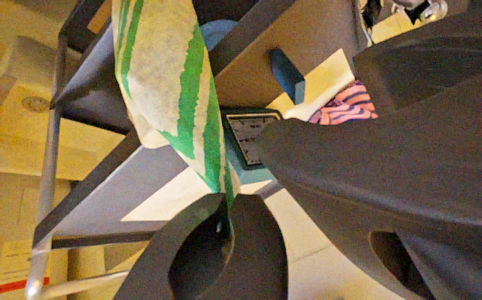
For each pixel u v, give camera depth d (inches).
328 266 21.55
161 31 8.31
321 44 10.43
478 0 11.05
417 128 2.16
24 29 32.37
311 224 23.43
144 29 8.69
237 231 4.36
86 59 19.31
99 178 12.02
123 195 15.13
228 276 3.49
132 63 8.39
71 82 20.44
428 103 2.29
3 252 37.20
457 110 2.04
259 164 9.86
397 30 7.79
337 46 10.91
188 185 17.33
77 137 49.01
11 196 42.48
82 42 30.96
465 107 2.02
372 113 15.78
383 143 2.26
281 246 3.95
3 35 32.08
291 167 2.88
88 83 21.98
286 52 10.08
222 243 5.56
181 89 7.23
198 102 7.02
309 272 22.35
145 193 15.98
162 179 15.24
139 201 16.63
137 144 10.70
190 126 6.84
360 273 19.99
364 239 2.74
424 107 2.29
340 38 10.55
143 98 7.80
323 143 2.82
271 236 4.19
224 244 5.65
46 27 33.08
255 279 3.41
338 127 2.87
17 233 39.60
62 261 43.51
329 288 21.03
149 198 16.79
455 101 2.12
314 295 21.58
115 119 26.70
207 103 7.14
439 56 3.24
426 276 2.25
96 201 14.54
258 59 9.84
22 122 41.68
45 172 18.08
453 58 3.07
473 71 2.92
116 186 13.96
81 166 49.55
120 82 8.94
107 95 23.77
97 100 23.83
